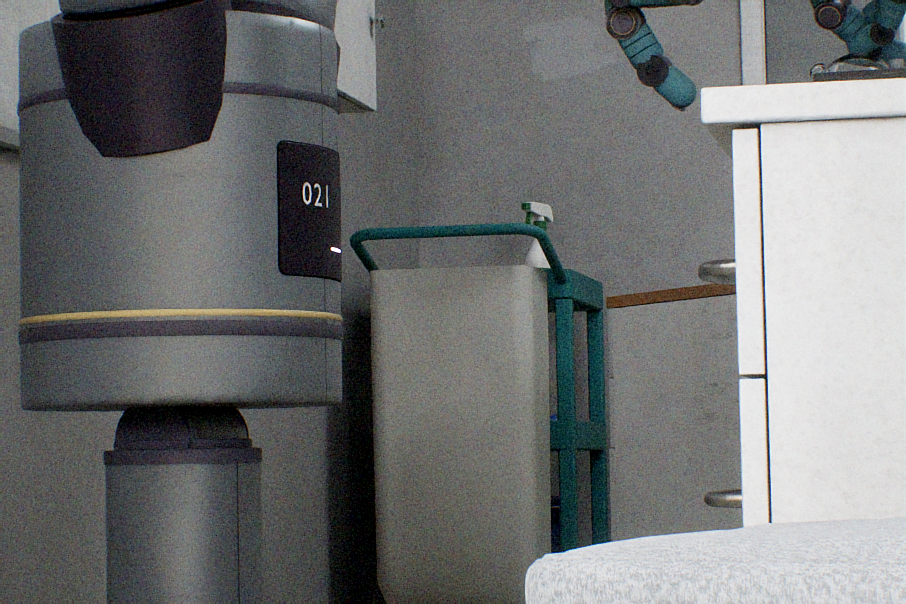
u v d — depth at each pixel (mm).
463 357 5153
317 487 5167
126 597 2621
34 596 3573
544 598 1130
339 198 2702
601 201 6146
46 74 2605
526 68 6207
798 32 6079
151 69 2516
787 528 1102
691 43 6128
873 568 1025
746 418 1701
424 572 5142
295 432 5010
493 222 6197
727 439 4144
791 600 1046
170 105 2527
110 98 2529
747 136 1714
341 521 5357
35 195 2615
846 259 1693
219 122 2556
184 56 2524
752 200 1710
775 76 6083
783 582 1049
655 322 4353
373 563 5635
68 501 3722
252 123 2572
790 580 1047
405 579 5149
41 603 3599
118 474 2639
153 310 2530
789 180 1705
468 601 5134
